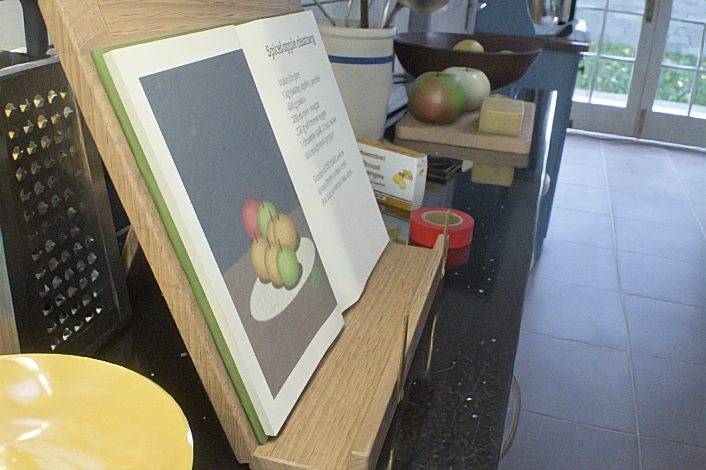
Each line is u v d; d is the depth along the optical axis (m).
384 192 0.740
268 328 0.371
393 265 0.570
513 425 0.565
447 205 0.751
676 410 1.912
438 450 0.378
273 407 0.358
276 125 0.446
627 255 2.945
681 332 2.339
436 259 0.547
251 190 0.386
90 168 0.423
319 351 0.422
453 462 0.370
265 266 0.382
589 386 2.008
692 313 2.476
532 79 2.600
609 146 4.724
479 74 1.099
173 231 0.322
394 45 1.322
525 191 0.814
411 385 0.434
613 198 3.663
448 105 0.992
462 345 0.482
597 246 3.022
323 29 0.897
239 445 0.350
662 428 1.833
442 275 0.540
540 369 2.077
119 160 0.305
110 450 0.322
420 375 0.444
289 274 0.407
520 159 0.944
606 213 3.431
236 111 0.390
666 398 1.967
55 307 0.403
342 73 0.911
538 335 2.266
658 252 2.999
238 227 0.364
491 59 1.220
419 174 0.713
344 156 0.543
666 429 1.829
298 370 0.392
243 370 0.345
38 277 0.385
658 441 1.780
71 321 0.419
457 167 0.872
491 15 2.570
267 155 0.410
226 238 0.351
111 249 0.453
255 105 0.410
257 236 0.381
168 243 0.321
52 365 0.326
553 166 2.696
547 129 1.125
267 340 0.367
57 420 0.329
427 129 0.993
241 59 0.406
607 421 1.855
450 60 1.229
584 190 3.759
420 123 1.023
